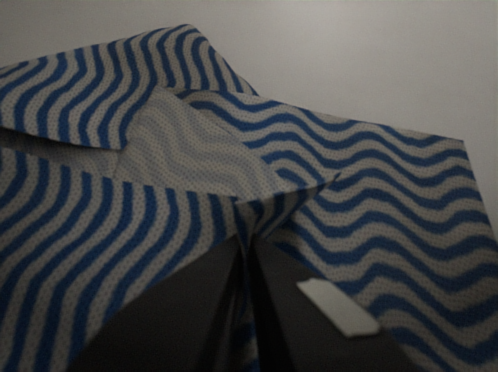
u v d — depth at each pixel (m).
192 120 0.157
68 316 0.106
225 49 0.206
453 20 0.240
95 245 0.121
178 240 0.121
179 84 0.174
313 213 0.145
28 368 0.097
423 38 0.226
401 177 0.162
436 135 0.178
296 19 0.228
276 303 0.071
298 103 0.186
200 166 0.146
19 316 0.107
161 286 0.076
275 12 0.231
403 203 0.154
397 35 0.226
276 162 0.154
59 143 0.159
